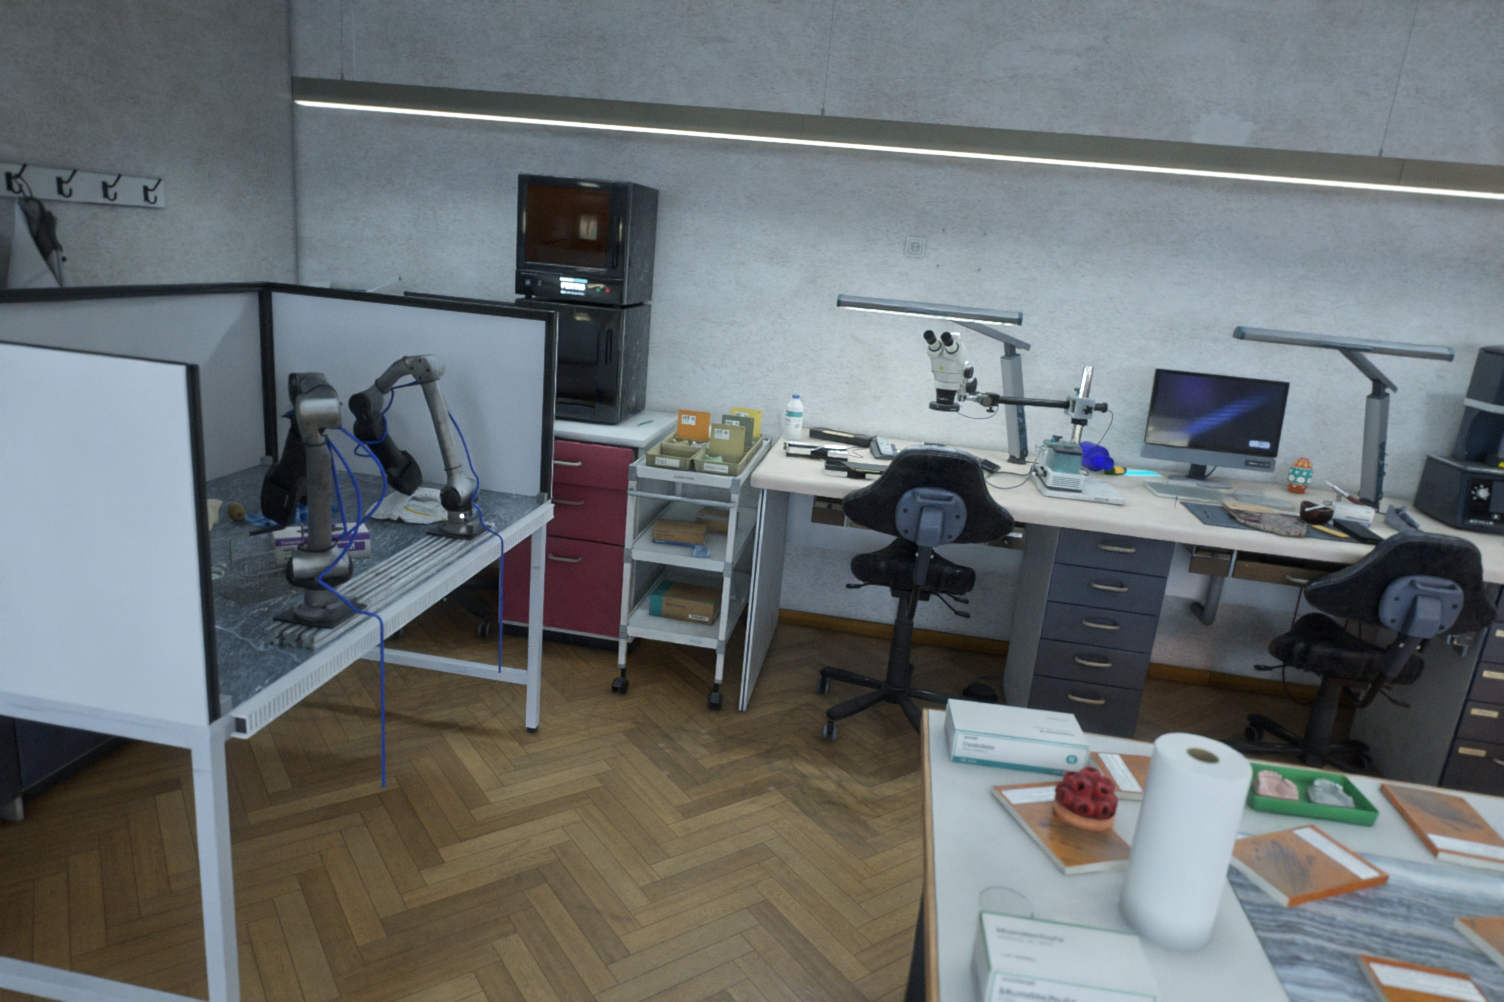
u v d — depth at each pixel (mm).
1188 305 3867
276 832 2658
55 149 3138
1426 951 1301
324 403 1811
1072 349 3982
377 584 2193
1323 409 3879
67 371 1468
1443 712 3240
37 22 3018
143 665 1582
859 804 3058
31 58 3014
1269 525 3158
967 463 2908
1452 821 1616
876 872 2728
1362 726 3741
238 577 2234
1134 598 3220
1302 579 3130
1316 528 3238
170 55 3558
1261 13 3577
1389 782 1759
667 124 3328
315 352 3134
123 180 3399
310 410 1796
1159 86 3692
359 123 4245
